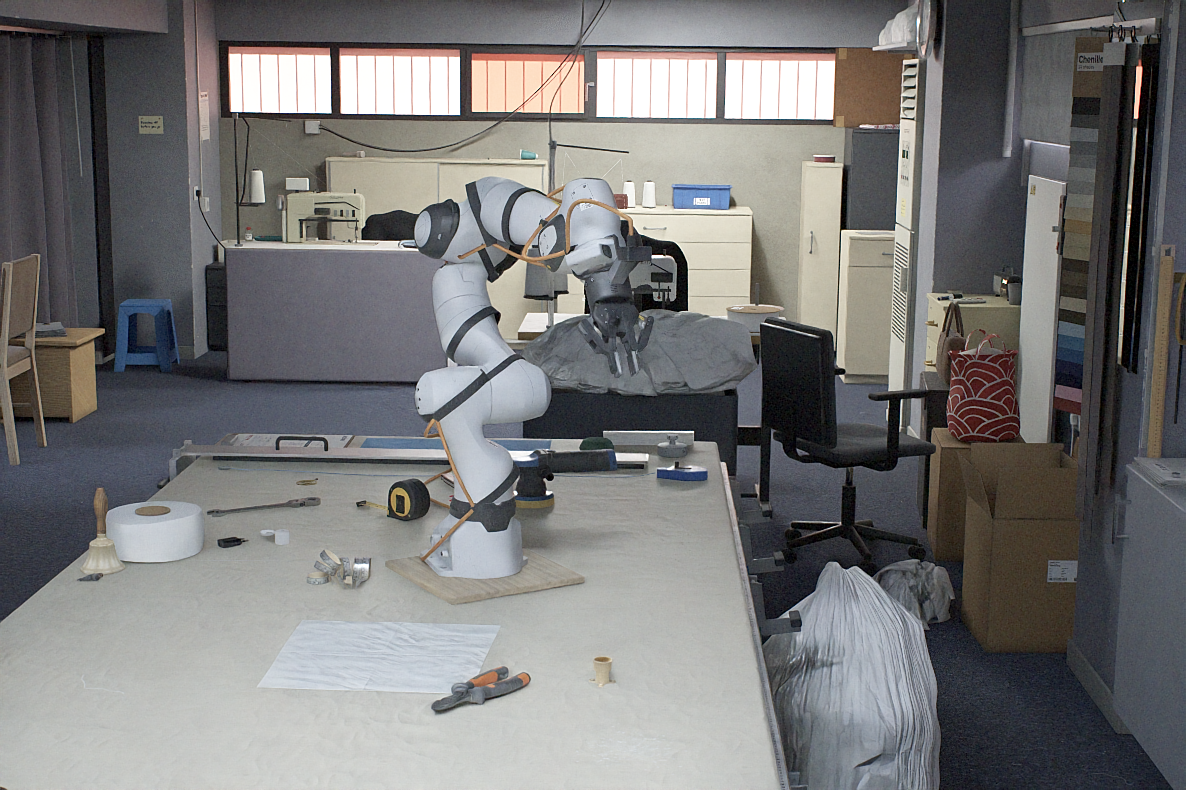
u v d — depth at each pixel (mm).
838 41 11002
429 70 11212
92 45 10197
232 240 11278
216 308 10972
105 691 2600
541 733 2449
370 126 11195
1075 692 5020
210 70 11004
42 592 3092
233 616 2966
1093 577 5010
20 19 8153
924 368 8083
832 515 7032
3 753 2362
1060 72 6982
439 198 11075
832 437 6066
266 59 11235
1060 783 4366
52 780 2273
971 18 7695
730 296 11248
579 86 11163
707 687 2643
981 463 5588
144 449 8128
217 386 9798
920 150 8303
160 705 2545
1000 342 7483
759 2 10975
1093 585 5009
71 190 10329
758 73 11147
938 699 4946
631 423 6392
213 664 2723
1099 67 4776
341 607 3022
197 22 10675
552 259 2899
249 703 2556
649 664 2744
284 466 4112
